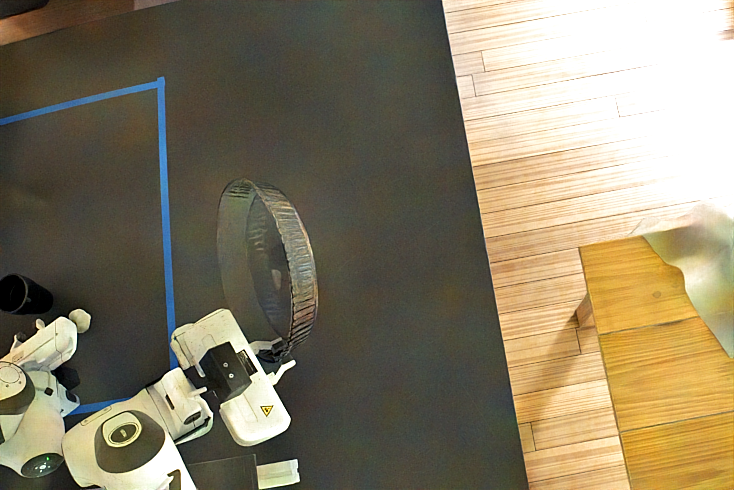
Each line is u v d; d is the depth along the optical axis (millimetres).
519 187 2143
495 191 2141
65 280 1322
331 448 1236
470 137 2190
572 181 2146
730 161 2157
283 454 1234
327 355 1279
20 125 1413
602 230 2104
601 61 2253
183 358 924
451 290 1308
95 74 1440
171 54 1448
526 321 2033
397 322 1293
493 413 1248
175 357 1281
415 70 1430
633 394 1259
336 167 1376
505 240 2099
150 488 756
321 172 1374
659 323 1300
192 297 1311
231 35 1457
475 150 2177
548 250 2089
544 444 1942
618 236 2098
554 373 1993
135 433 768
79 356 1283
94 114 1415
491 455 1229
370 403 1256
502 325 2031
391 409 1252
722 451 1232
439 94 1415
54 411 1067
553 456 1934
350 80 1426
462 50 2270
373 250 1331
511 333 2024
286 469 1189
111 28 1469
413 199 1357
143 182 1373
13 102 1428
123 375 1273
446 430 1242
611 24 2288
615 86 2229
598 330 1290
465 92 2231
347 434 1242
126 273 1325
